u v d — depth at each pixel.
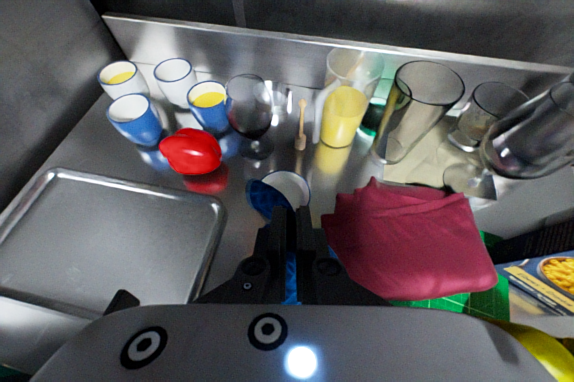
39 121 0.443
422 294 0.314
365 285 0.317
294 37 0.447
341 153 0.442
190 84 0.461
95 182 0.415
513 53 0.479
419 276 0.317
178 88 0.451
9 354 0.300
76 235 0.371
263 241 0.110
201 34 0.476
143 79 0.473
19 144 0.420
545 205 0.389
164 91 0.459
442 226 0.352
